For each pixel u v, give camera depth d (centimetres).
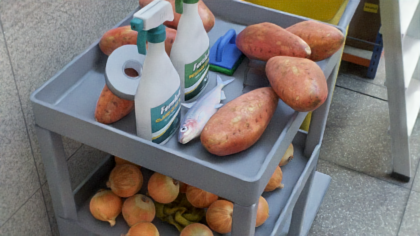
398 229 196.2
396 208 203.6
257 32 112.9
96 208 125.0
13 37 103.0
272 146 102.4
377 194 208.5
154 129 97.4
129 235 119.5
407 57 209.2
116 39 114.5
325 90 95.8
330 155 223.8
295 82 96.4
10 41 102.6
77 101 110.7
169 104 97.2
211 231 121.5
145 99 93.6
